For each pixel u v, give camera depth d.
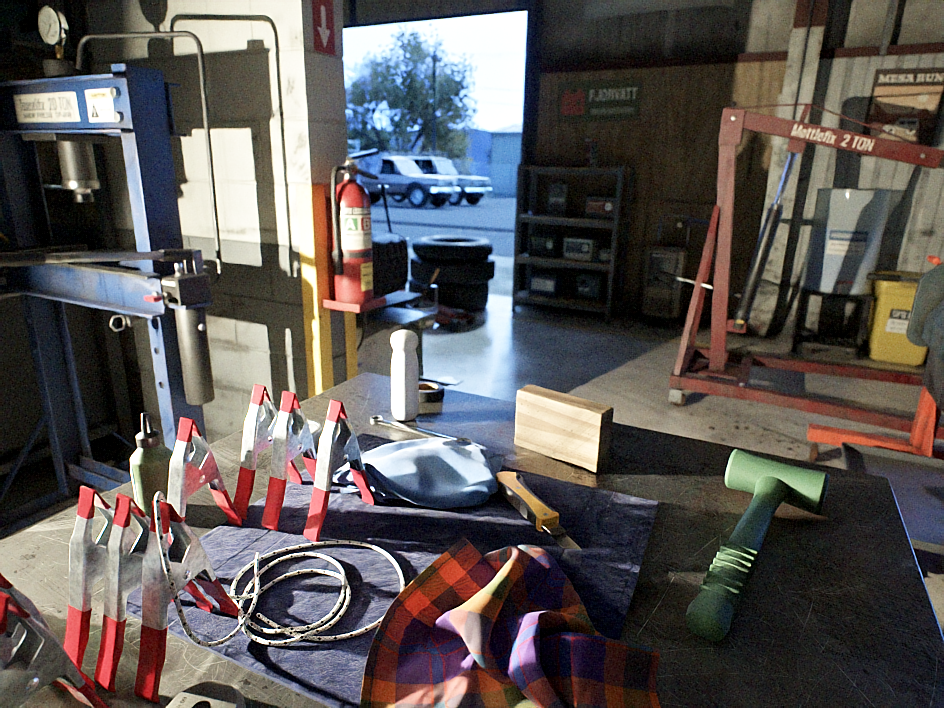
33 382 2.264
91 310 2.419
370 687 0.464
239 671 0.488
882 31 4.344
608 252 5.075
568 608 0.548
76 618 0.472
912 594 0.598
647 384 3.711
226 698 0.444
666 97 4.939
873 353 4.281
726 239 3.306
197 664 0.494
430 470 0.769
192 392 1.773
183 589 0.526
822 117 4.497
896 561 0.649
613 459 0.865
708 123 4.849
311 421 0.901
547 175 5.552
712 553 0.655
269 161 1.954
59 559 0.619
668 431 3.040
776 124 3.066
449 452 0.803
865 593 0.598
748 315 3.369
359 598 0.567
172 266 1.739
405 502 0.731
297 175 1.917
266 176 1.976
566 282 5.731
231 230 2.110
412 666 0.489
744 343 4.676
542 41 5.429
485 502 0.736
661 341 4.675
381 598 0.568
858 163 4.469
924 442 2.475
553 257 5.341
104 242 2.375
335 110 1.953
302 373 2.130
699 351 3.855
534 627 0.474
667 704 0.467
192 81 2.015
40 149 2.430
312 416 0.987
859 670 0.504
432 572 0.547
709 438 2.971
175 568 0.458
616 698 0.459
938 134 4.224
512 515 0.709
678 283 4.912
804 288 4.432
